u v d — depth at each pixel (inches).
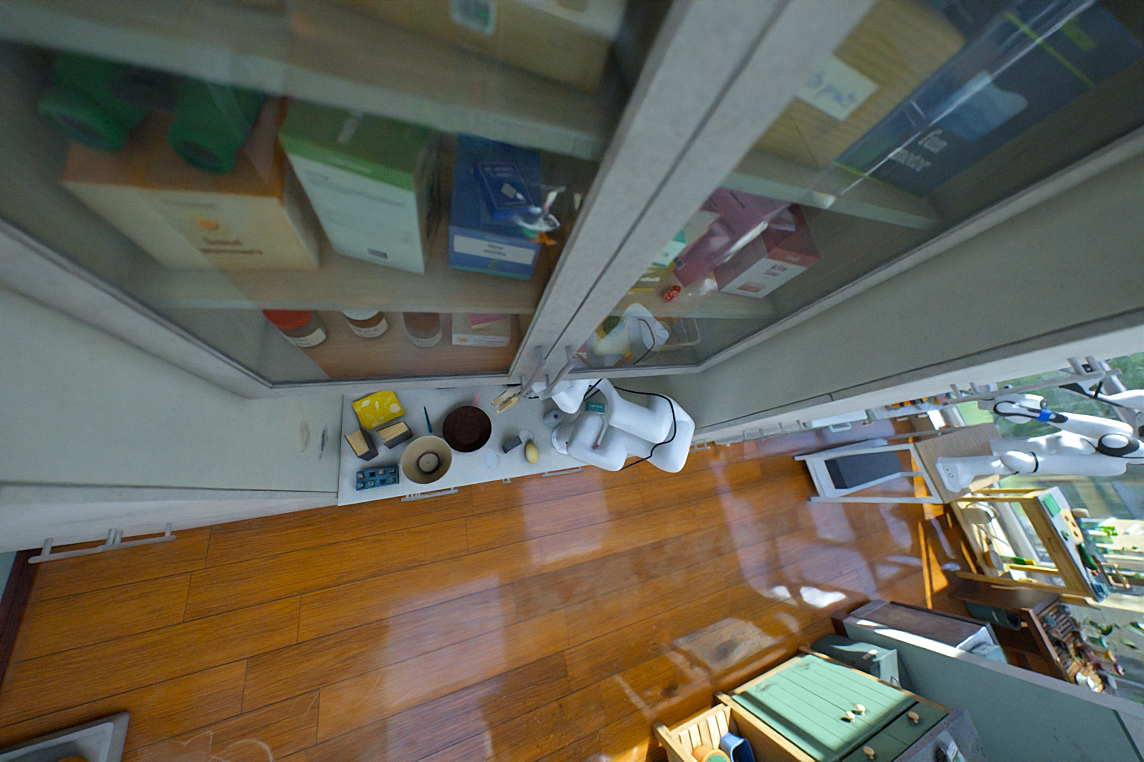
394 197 14.09
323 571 63.40
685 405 41.79
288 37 8.10
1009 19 11.53
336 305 16.96
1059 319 16.07
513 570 73.97
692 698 76.73
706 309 25.92
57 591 52.19
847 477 105.26
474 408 48.91
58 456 12.18
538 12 9.40
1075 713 58.70
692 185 11.59
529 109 10.19
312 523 65.40
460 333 27.67
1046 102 14.07
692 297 25.88
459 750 60.83
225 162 11.99
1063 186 15.30
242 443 22.97
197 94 11.45
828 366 25.90
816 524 106.83
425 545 70.23
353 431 44.19
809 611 94.81
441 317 30.10
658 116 9.06
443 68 9.56
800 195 14.87
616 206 11.93
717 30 7.42
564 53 10.36
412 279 18.66
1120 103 14.01
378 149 13.01
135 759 49.08
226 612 57.36
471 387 51.56
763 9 7.20
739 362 33.77
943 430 109.14
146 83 11.16
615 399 35.56
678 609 82.87
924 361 20.68
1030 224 16.73
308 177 13.47
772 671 83.27
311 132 12.29
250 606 58.58
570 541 80.14
